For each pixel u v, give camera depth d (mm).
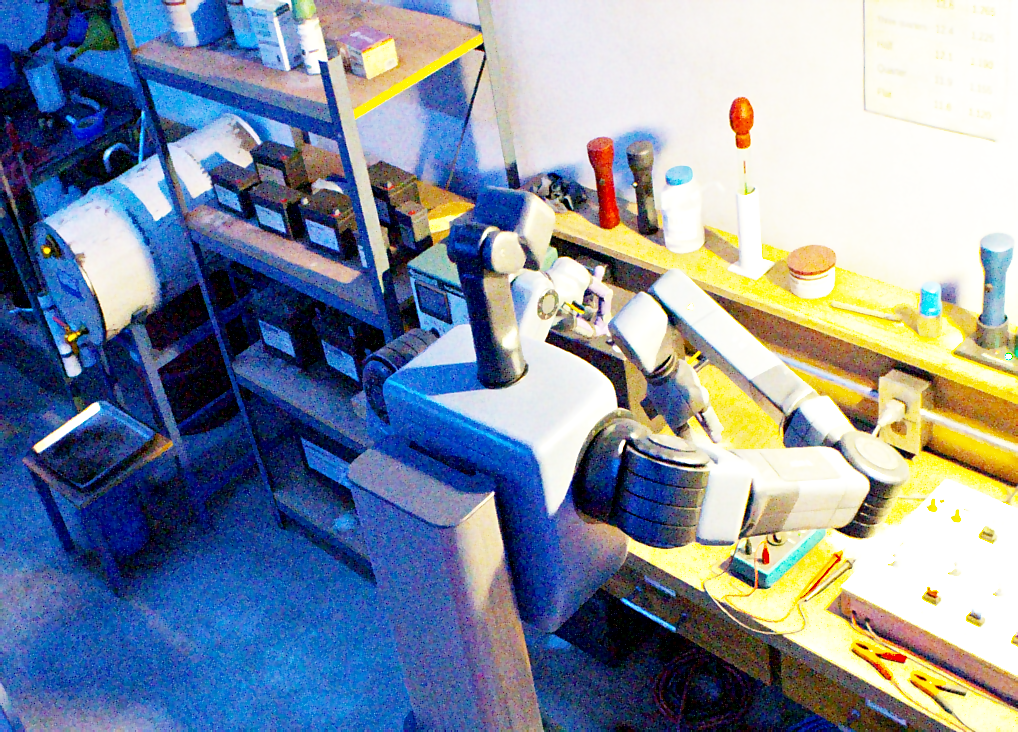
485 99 3098
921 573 2090
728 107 2549
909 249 2395
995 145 2153
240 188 3410
